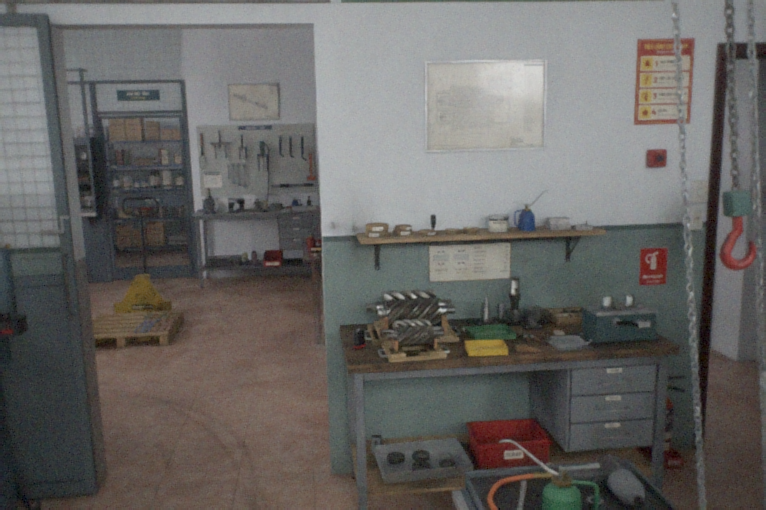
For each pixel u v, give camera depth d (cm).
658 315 381.3
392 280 361.8
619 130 360.8
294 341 617.7
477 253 363.6
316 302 600.9
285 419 450.4
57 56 332.3
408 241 334.5
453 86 347.4
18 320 297.0
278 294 798.6
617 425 323.1
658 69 357.0
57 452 355.3
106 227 874.4
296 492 359.0
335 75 340.7
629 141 362.4
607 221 368.7
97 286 864.3
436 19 341.2
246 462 392.9
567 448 324.2
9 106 327.3
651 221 371.4
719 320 559.8
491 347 318.2
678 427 394.5
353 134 346.6
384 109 346.1
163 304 694.0
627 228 370.6
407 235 343.2
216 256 866.6
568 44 350.3
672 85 359.3
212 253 894.2
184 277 906.3
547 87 352.9
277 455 400.5
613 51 353.3
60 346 346.1
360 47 339.7
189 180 875.2
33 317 342.2
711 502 341.0
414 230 358.4
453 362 304.4
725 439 408.1
